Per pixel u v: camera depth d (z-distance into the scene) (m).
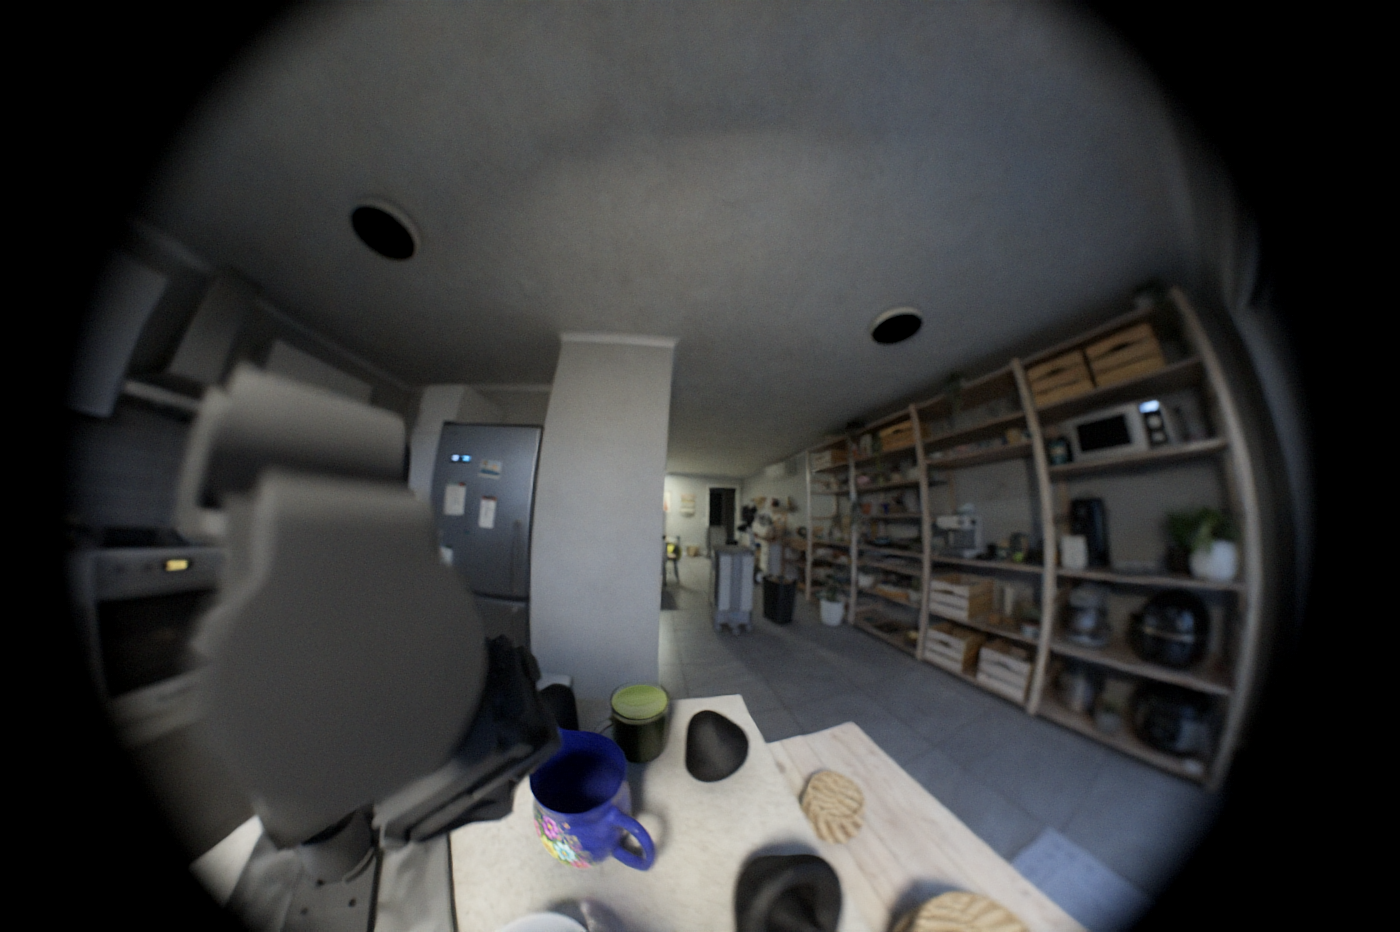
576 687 1.191
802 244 0.833
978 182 0.382
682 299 1.216
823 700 1.240
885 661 1.546
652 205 0.715
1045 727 0.519
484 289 1.027
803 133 0.431
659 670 1.634
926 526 1.626
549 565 1.282
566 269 0.990
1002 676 0.867
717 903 0.090
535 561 1.273
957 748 0.655
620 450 1.434
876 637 1.948
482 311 1.181
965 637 1.334
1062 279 0.516
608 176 0.596
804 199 0.644
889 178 0.493
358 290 0.775
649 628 1.308
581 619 1.262
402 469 0.083
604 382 1.480
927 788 0.530
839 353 1.553
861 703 1.153
